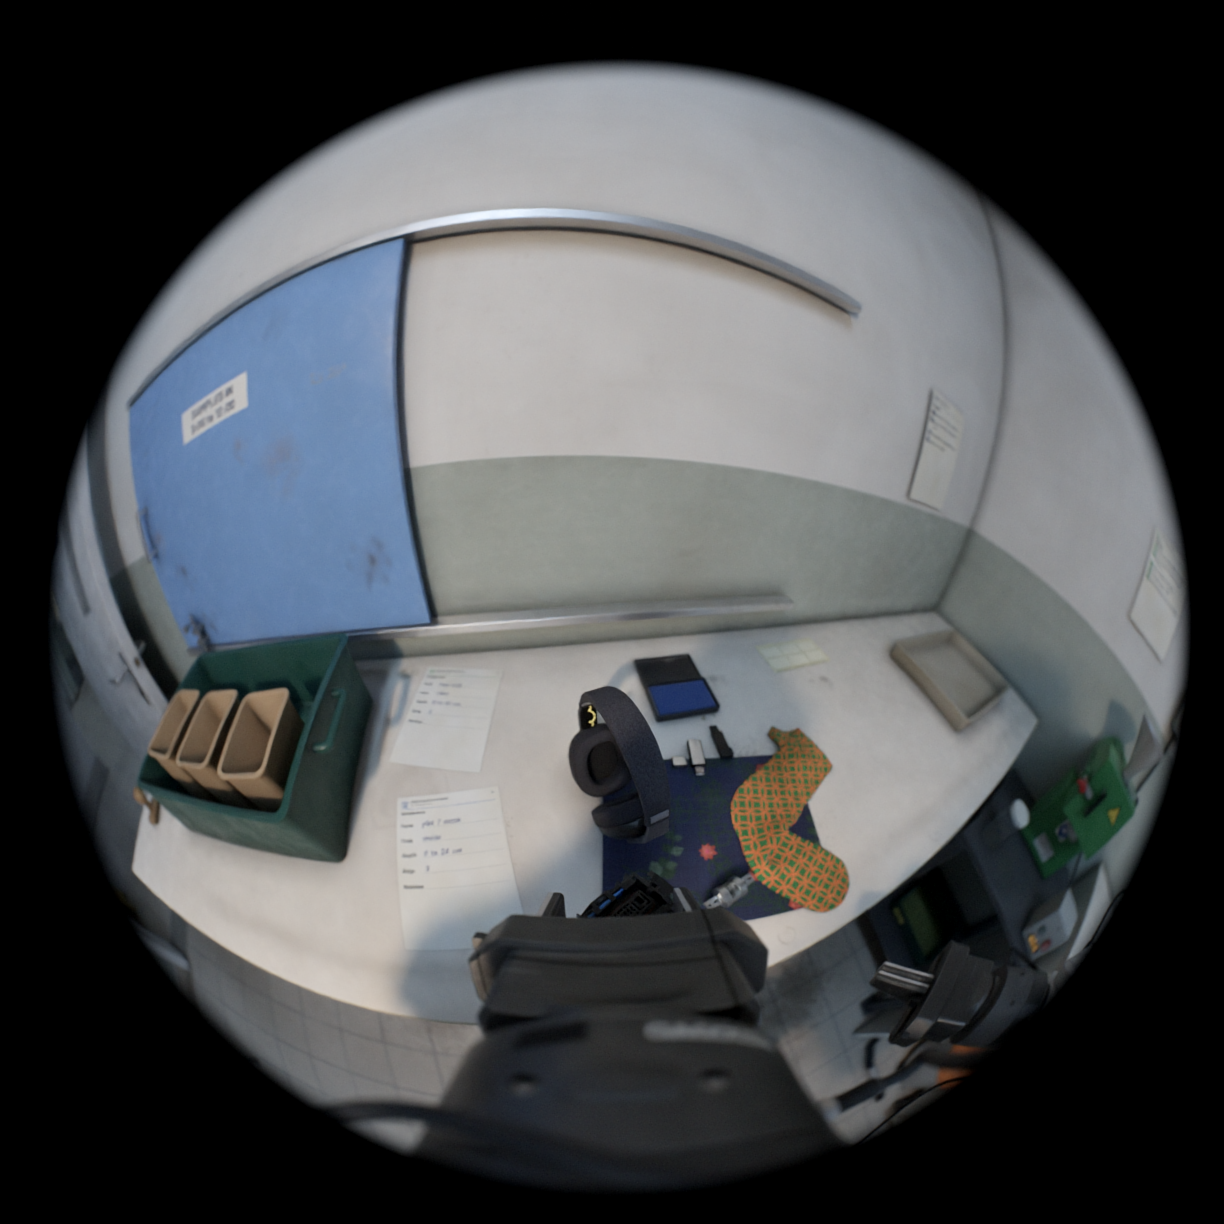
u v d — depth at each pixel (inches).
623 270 12.16
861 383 17.93
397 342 11.87
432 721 19.33
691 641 27.91
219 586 14.24
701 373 16.82
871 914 27.08
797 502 23.54
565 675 23.80
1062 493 14.04
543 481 19.18
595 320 13.95
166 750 6.99
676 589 26.05
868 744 19.71
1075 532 13.38
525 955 3.34
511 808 15.67
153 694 11.31
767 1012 23.02
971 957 3.38
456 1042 17.32
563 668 24.34
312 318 8.03
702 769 18.12
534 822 15.22
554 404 16.57
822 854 13.66
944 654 28.93
